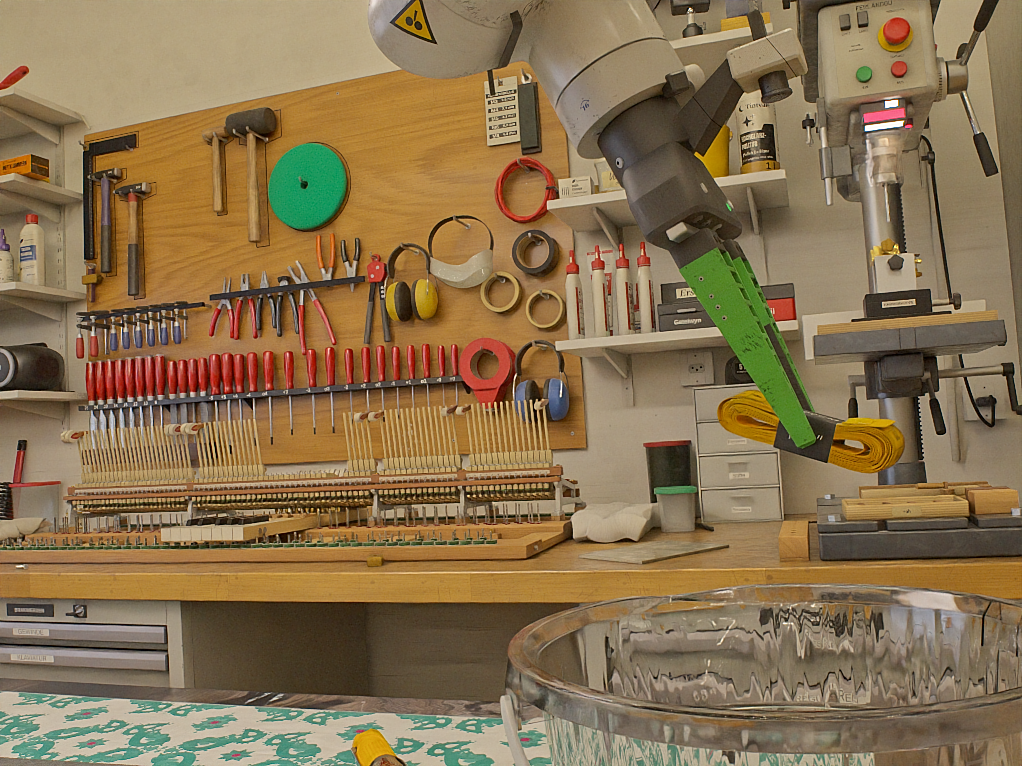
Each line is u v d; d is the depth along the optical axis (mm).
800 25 1579
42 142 2734
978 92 1934
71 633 1707
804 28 1535
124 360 2553
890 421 466
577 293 1963
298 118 2431
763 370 470
